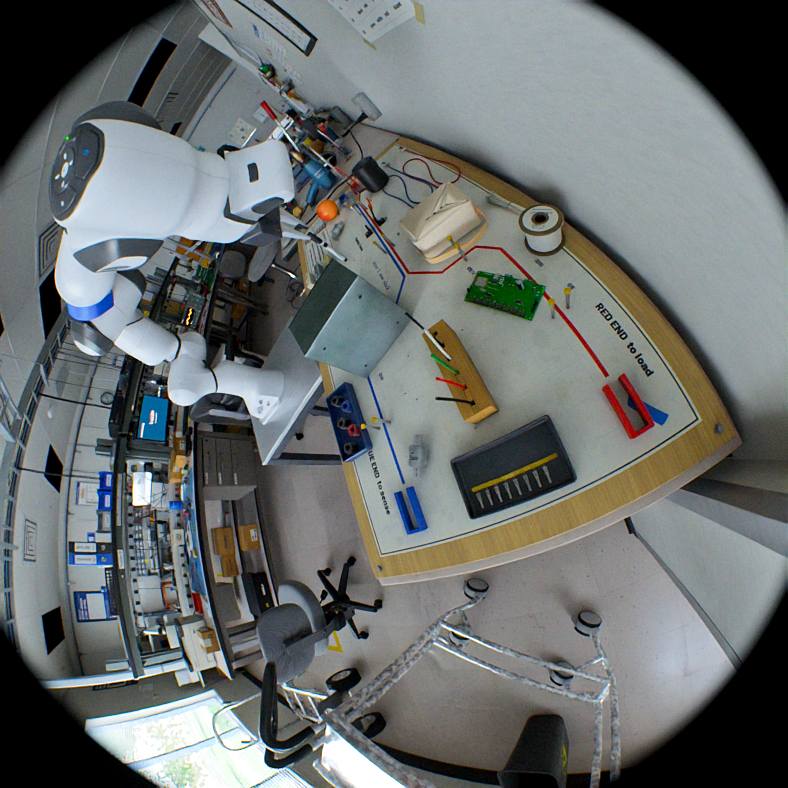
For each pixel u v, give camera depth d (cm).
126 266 16.4
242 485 174.4
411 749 80.2
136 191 9.0
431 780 52.9
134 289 36.8
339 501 163.0
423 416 40.5
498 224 37.1
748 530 7.6
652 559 55.6
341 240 68.2
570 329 28.2
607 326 25.0
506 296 34.5
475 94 22.6
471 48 13.9
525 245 33.3
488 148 34.8
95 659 128.0
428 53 19.3
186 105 197.1
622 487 21.2
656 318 20.7
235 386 75.2
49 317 141.2
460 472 34.5
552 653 66.7
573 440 26.1
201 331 217.1
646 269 21.0
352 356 43.8
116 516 113.9
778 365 6.5
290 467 206.3
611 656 50.7
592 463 24.1
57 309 155.2
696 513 17.4
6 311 67.4
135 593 107.0
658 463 18.9
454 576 105.8
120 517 115.8
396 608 119.9
